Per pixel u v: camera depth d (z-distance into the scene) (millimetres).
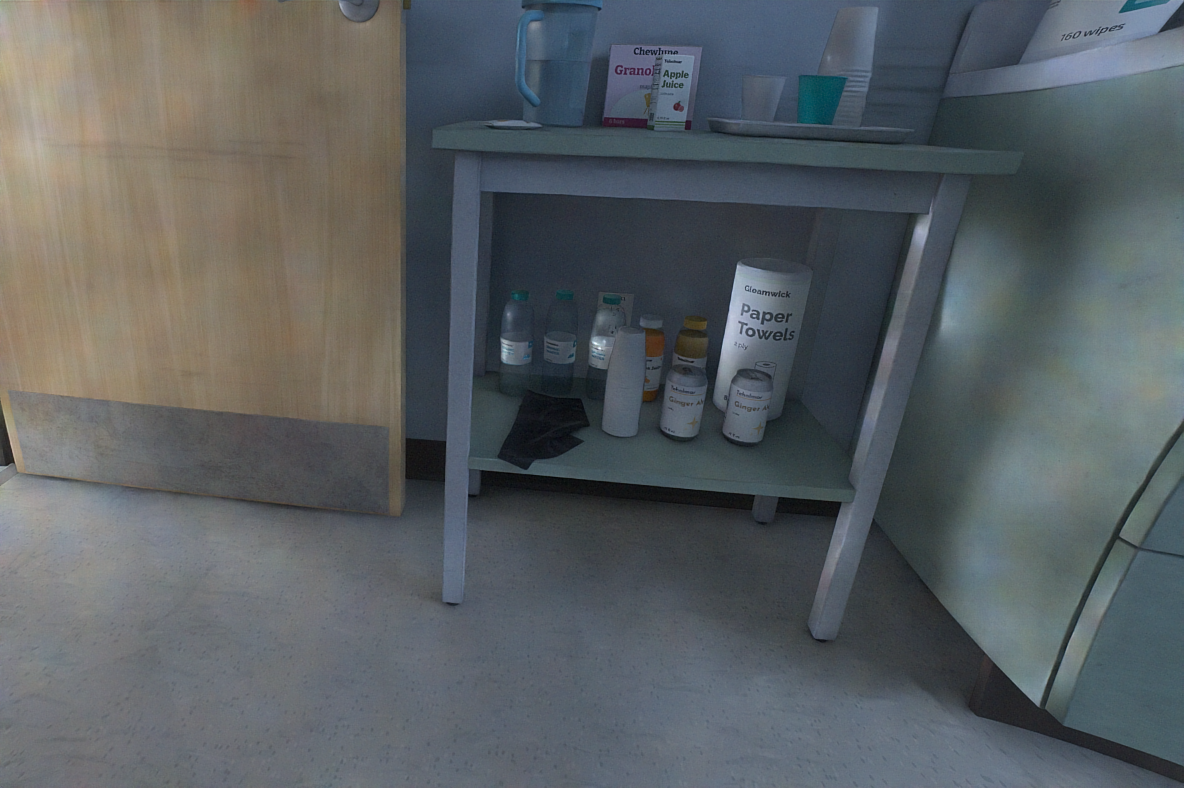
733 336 1206
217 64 1118
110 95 1162
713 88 1207
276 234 1209
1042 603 893
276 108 1130
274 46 1096
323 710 958
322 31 1077
